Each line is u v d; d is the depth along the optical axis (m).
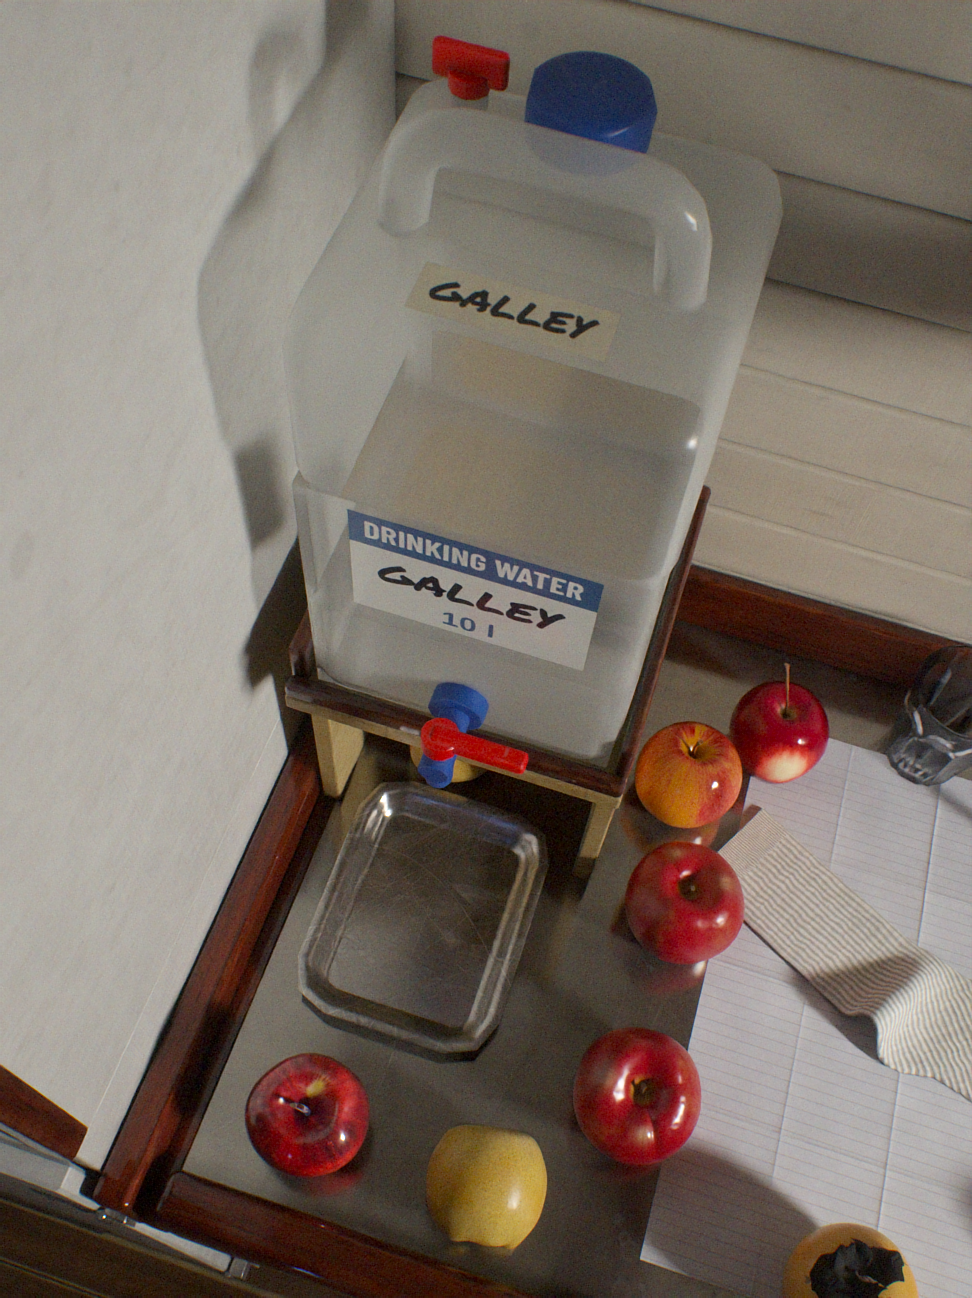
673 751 0.910
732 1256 0.809
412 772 0.969
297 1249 0.759
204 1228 0.762
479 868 0.931
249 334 0.605
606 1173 0.830
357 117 0.663
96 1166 0.768
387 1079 0.851
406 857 0.932
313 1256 0.758
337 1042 0.861
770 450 0.869
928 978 0.898
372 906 0.911
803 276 0.737
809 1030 0.887
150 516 0.554
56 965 0.604
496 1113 0.845
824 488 0.885
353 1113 0.766
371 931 0.902
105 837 0.617
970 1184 0.842
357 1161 0.824
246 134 0.533
